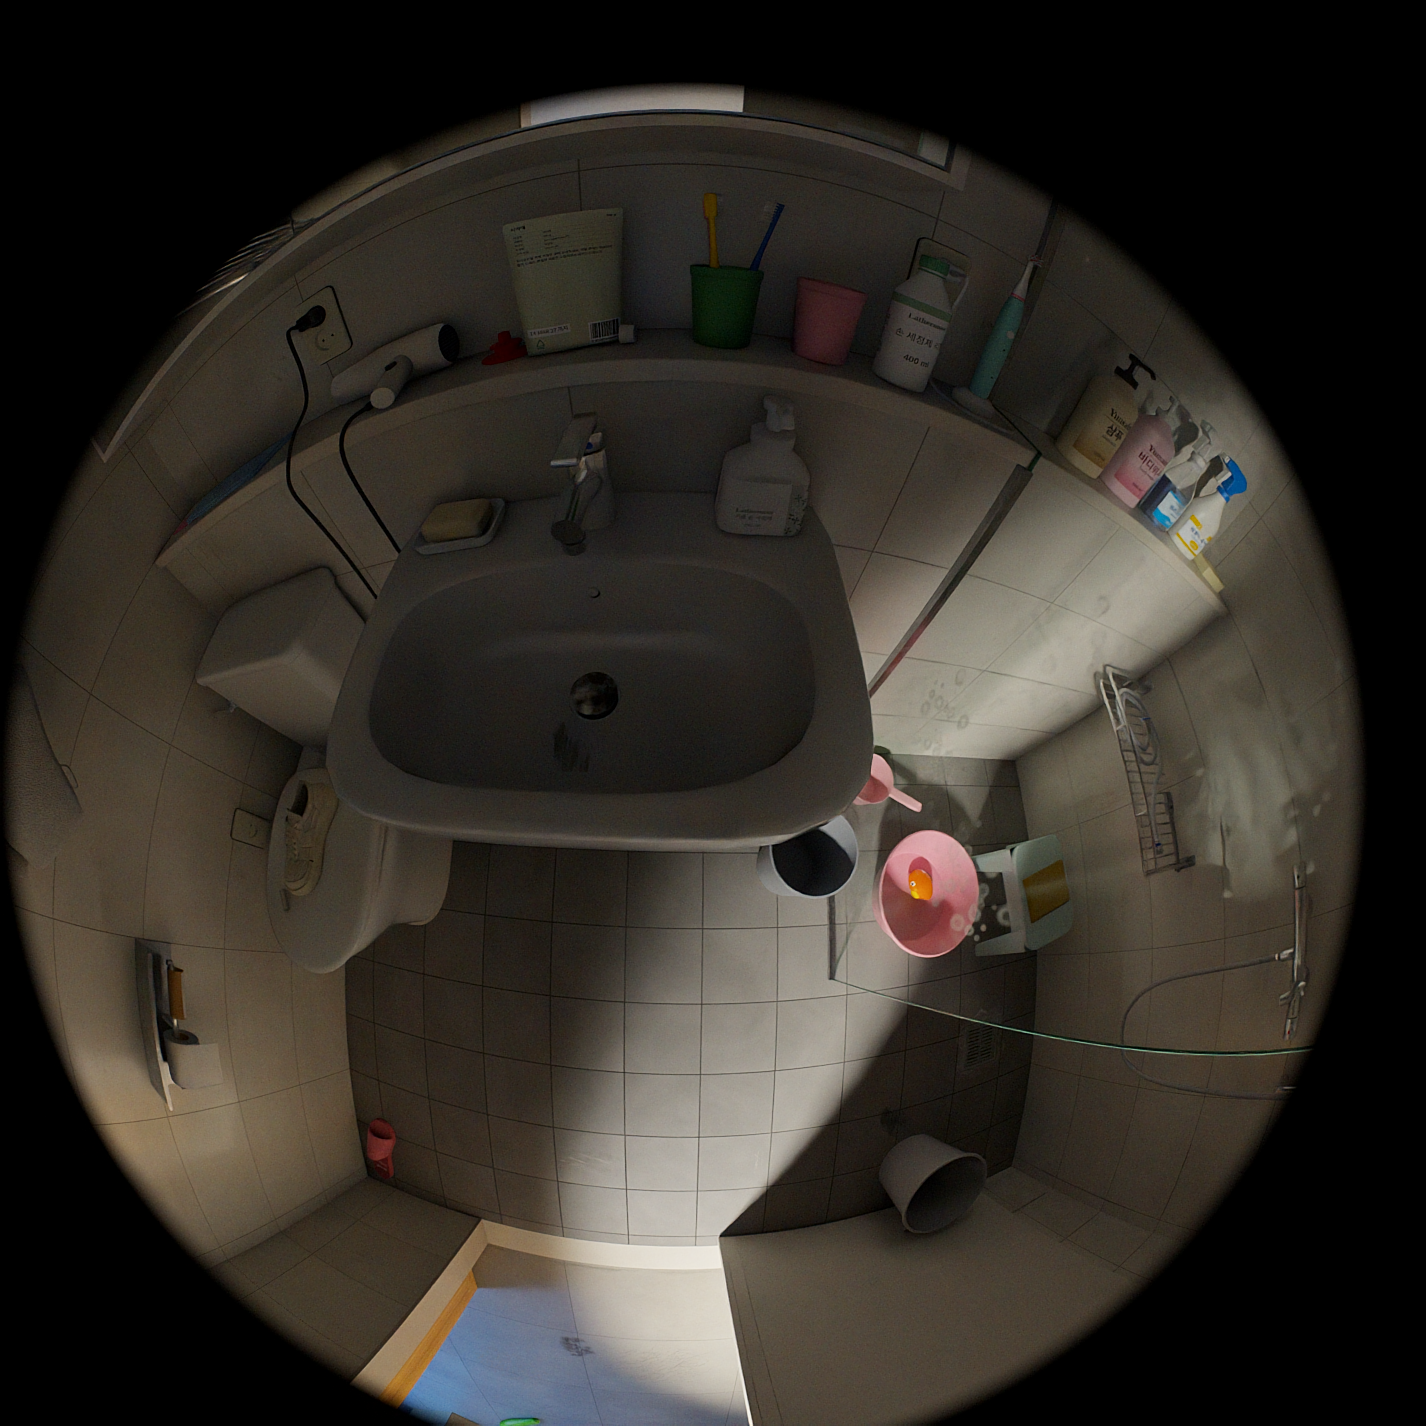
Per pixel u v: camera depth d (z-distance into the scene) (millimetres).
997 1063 911
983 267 135
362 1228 448
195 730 468
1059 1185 499
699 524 424
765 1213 777
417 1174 749
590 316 253
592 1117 884
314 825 624
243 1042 476
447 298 223
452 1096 870
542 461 395
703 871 1114
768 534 415
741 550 412
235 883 581
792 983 1022
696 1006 1000
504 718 481
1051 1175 557
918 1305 299
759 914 1080
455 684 478
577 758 468
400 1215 587
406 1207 638
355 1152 709
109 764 226
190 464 221
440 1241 544
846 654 372
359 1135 766
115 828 238
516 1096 890
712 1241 738
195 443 193
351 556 473
